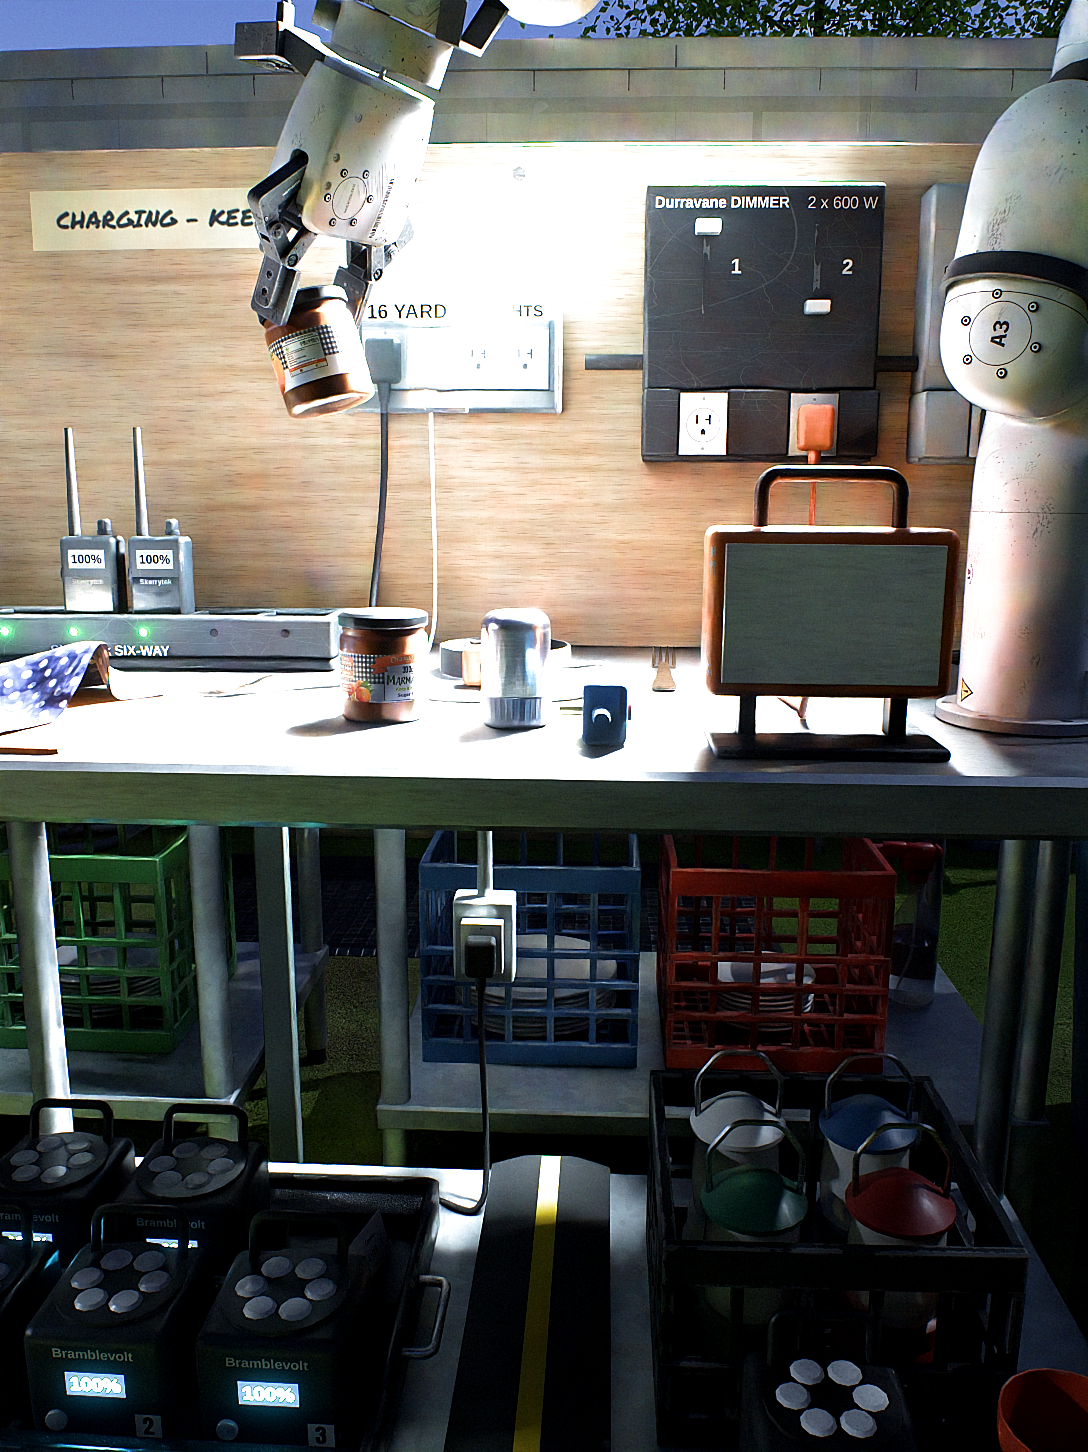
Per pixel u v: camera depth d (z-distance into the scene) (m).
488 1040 1.640
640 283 1.182
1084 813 0.683
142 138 3.719
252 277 1.197
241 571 1.260
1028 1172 1.508
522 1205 1.249
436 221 1.178
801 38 3.579
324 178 0.733
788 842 3.451
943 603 0.724
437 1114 1.523
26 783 0.708
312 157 0.729
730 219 1.119
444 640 1.265
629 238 1.174
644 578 1.242
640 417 1.209
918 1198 0.982
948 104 3.588
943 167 1.146
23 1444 0.893
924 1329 0.988
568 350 1.198
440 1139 1.844
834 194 1.110
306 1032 2.075
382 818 0.702
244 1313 0.935
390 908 1.473
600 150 1.158
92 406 1.231
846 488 1.214
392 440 1.224
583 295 1.187
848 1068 1.618
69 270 1.204
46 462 1.245
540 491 1.228
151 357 1.218
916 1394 0.990
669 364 1.149
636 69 3.610
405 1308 1.058
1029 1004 1.470
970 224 0.723
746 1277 0.934
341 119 0.718
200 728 0.812
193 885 1.483
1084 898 1.730
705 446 1.146
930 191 1.114
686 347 1.145
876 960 1.584
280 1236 1.192
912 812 0.687
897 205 1.156
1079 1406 0.911
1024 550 0.793
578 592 1.248
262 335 1.209
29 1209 1.018
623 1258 1.221
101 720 0.817
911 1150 1.817
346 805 0.702
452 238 1.181
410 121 0.756
